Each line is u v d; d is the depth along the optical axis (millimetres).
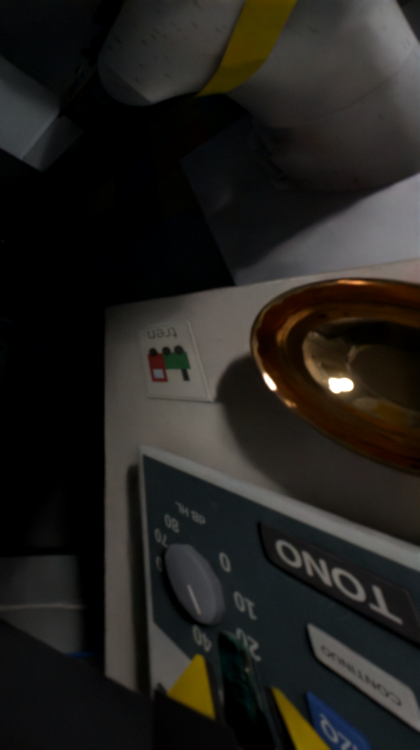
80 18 1893
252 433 262
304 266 322
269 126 301
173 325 374
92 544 1005
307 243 328
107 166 1991
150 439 344
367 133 259
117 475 364
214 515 229
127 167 1755
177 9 209
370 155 274
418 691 136
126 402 395
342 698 152
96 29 1929
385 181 286
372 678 145
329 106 248
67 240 2105
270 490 237
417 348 193
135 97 269
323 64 222
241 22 206
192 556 222
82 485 1140
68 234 2129
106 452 392
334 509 205
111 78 267
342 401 209
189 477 255
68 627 511
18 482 1510
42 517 1263
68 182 2534
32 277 2400
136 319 437
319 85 235
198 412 309
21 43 2117
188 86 257
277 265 346
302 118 266
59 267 2051
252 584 197
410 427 181
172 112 1564
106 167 1998
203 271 1034
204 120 1322
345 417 200
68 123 3229
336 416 202
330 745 149
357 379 213
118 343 450
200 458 290
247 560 203
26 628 488
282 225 358
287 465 234
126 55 244
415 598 145
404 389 193
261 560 197
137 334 421
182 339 355
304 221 339
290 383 225
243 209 412
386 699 140
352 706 149
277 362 236
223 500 228
